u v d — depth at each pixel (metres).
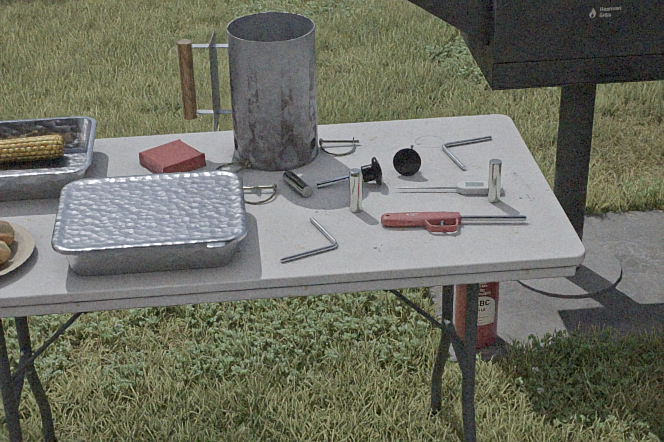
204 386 2.958
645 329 3.199
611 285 3.376
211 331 3.178
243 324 3.224
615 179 3.929
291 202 2.301
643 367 3.001
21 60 4.941
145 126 4.318
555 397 2.967
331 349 3.162
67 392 2.995
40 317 3.242
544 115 4.379
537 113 4.353
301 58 2.327
